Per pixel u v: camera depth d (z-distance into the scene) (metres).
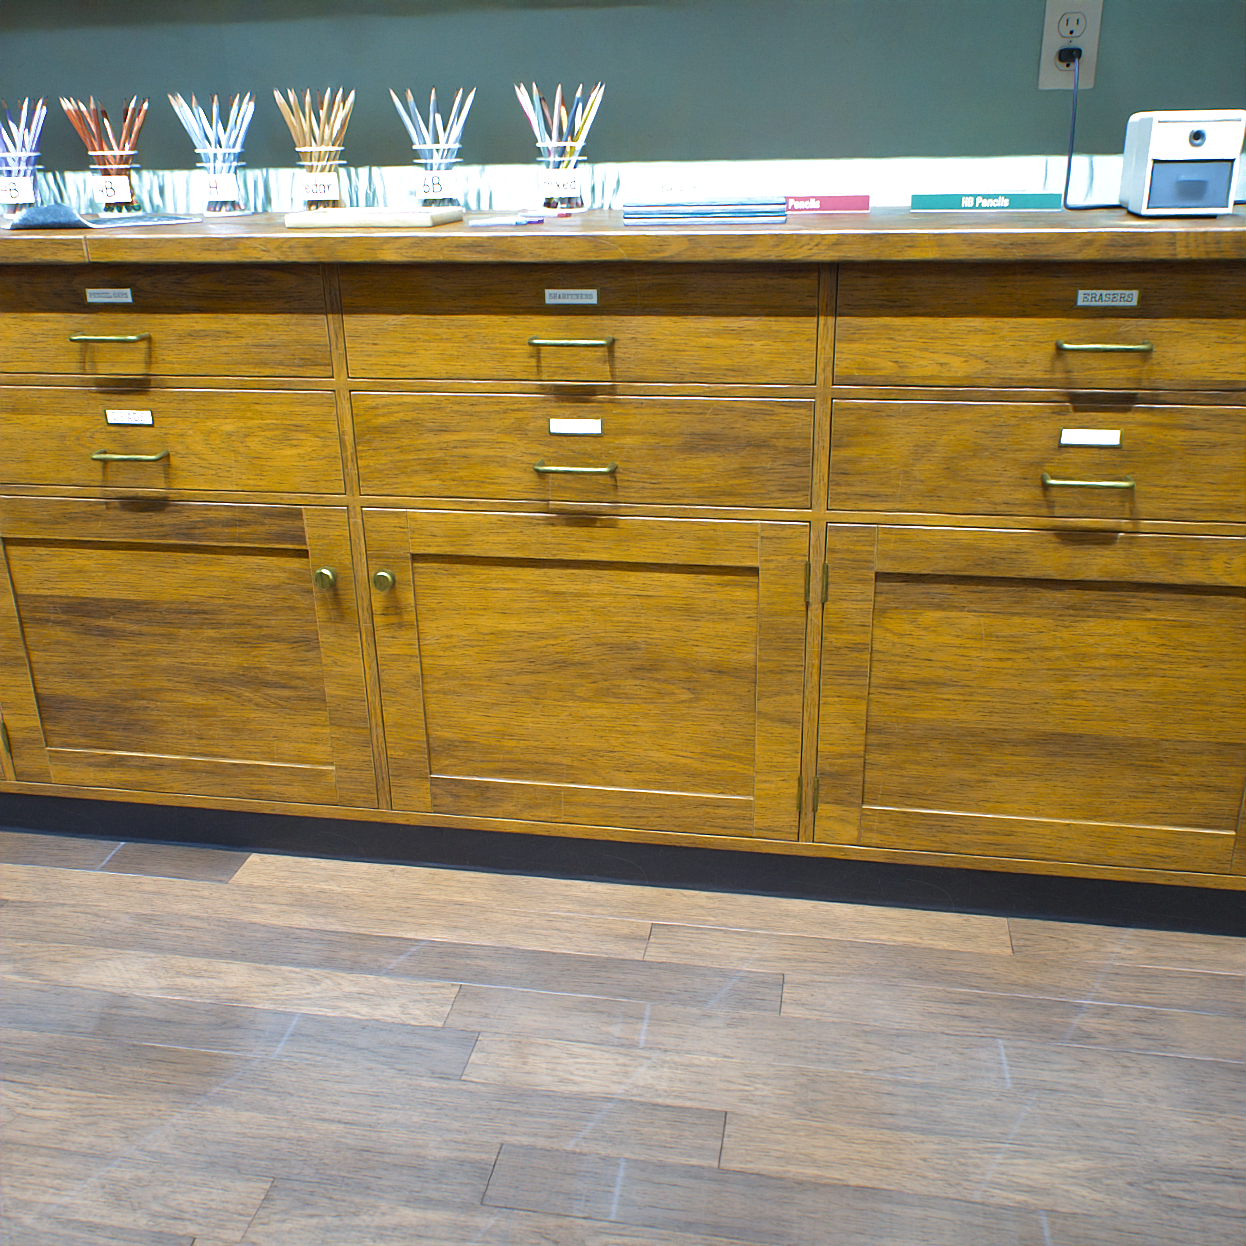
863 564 1.515
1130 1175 1.275
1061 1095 1.381
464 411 1.534
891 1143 1.321
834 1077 1.414
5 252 1.531
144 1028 1.516
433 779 1.741
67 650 1.779
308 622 1.692
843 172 1.726
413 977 1.597
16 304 1.588
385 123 1.811
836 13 1.655
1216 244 1.288
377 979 1.595
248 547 1.666
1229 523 1.421
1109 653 1.508
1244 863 1.570
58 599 1.750
